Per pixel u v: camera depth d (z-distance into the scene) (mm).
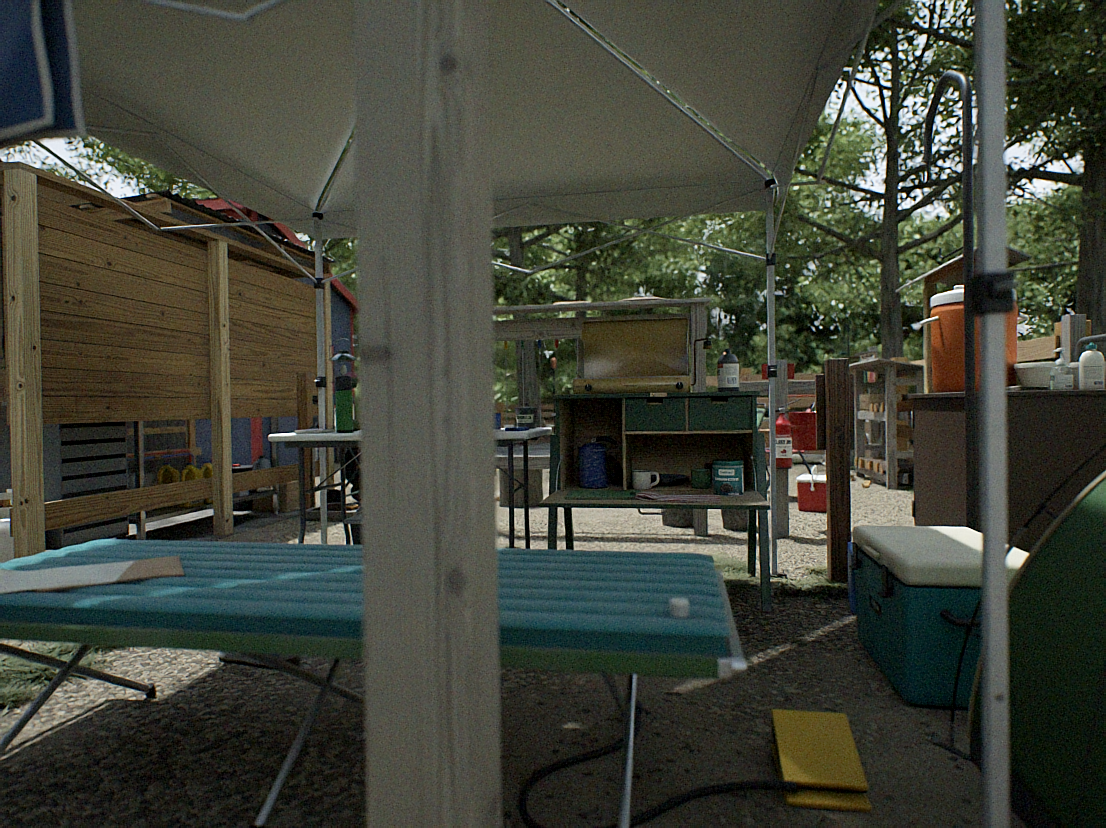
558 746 1715
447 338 834
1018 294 36733
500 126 3202
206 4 2251
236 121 2850
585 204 3571
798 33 2171
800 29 2146
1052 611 1370
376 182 848
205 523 5228
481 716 878
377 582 855
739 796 1485
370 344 852
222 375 4707
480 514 886
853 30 1928
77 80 1029
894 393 6593
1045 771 1306
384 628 854
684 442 3344
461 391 832
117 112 2483
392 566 851
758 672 2172
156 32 2259
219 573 1627
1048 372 2745
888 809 1428
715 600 1350
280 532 4798
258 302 5273
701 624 1193
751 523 3302
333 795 1520
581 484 3089
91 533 3863
